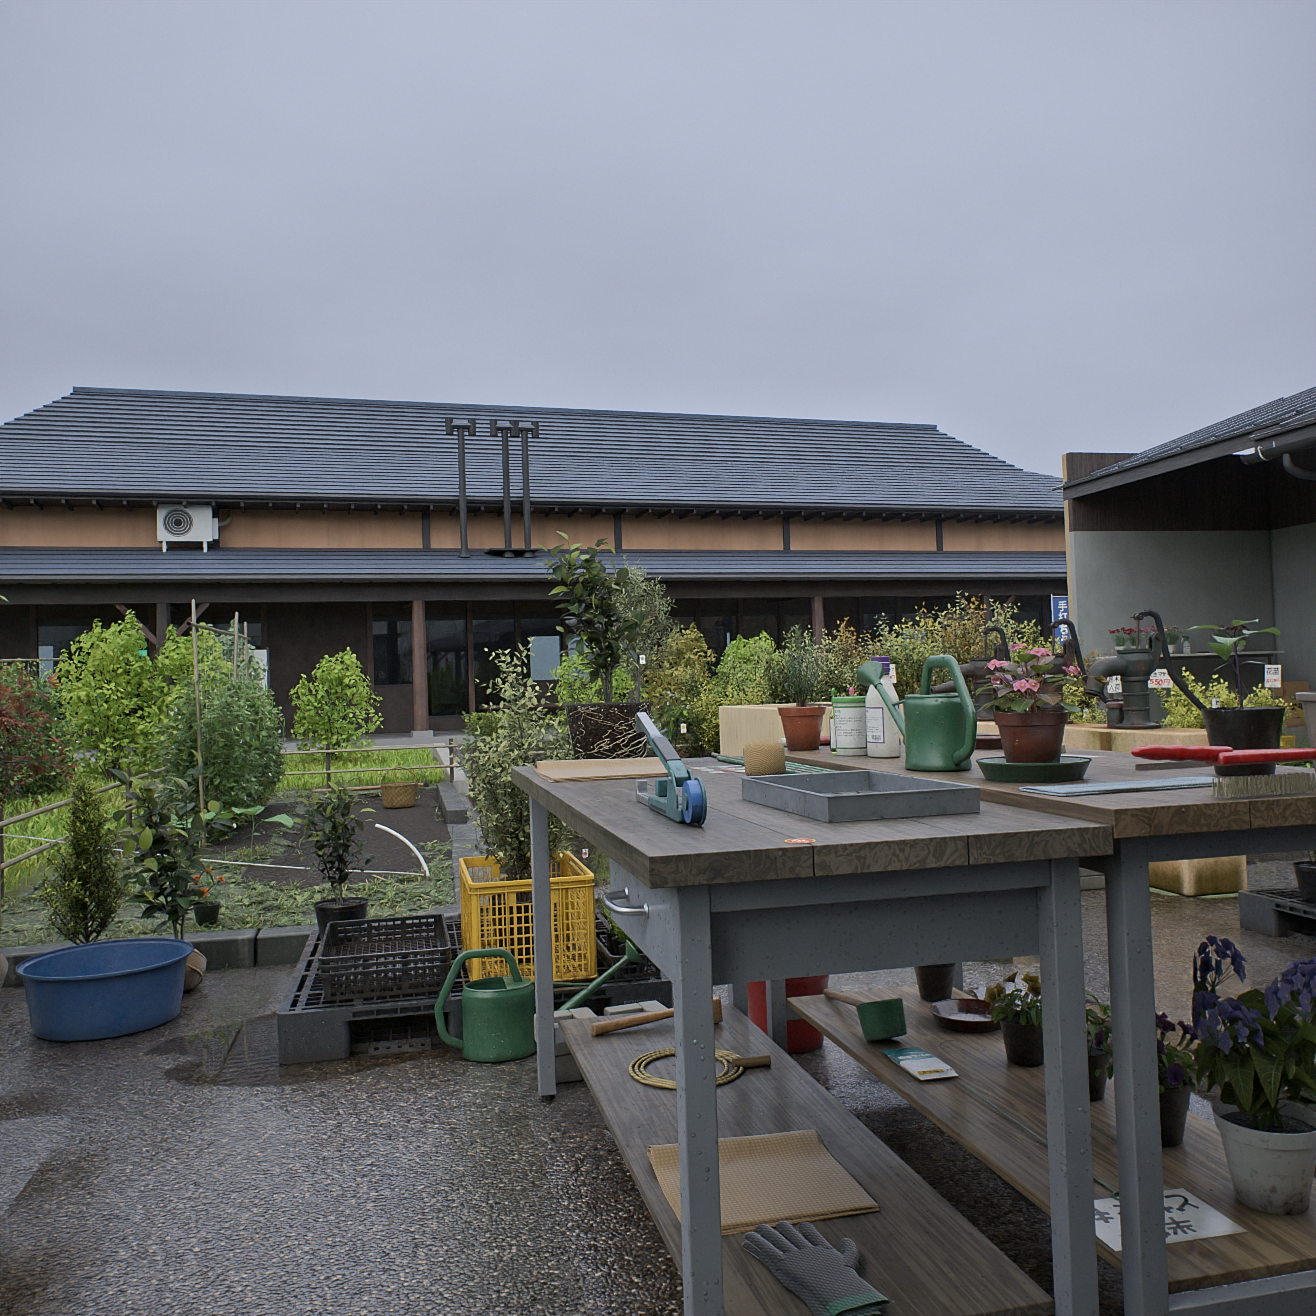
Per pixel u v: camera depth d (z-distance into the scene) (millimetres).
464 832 6954
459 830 7060
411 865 5880
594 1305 1823
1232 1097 1701
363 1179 2322
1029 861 1437
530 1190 2245
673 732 10167
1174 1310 1458
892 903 1432
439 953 3503
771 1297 1485
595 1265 1948
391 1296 1871
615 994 3240
